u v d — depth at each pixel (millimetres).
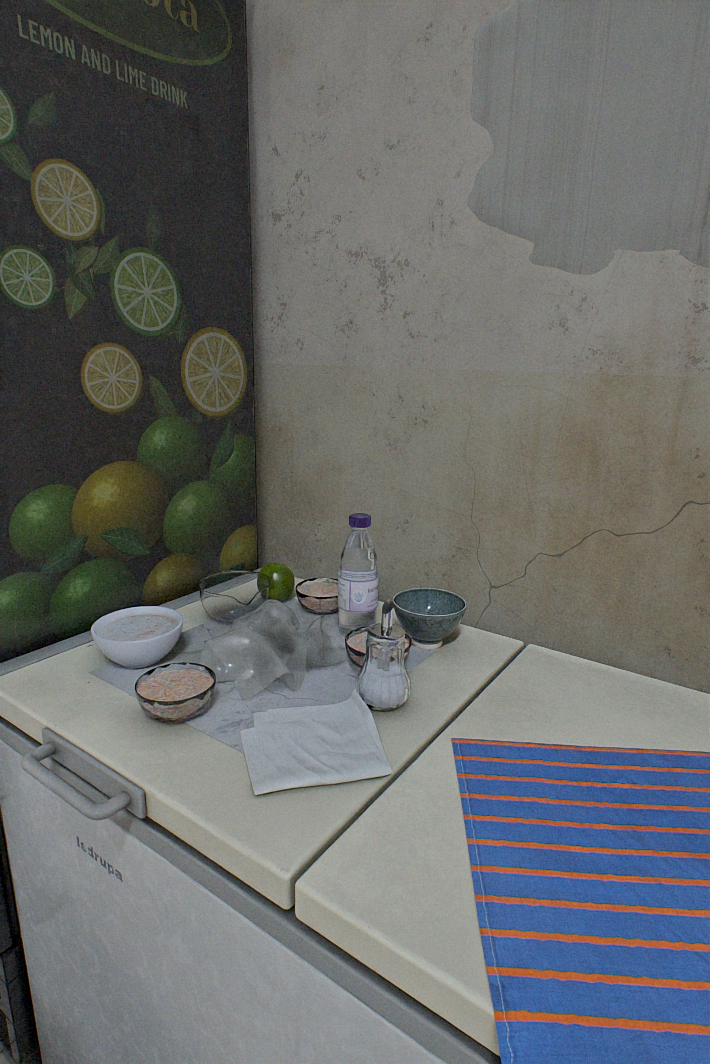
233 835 588
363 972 524
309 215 1183
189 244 1060
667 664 975
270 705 809
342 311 1186
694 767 705
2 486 873
